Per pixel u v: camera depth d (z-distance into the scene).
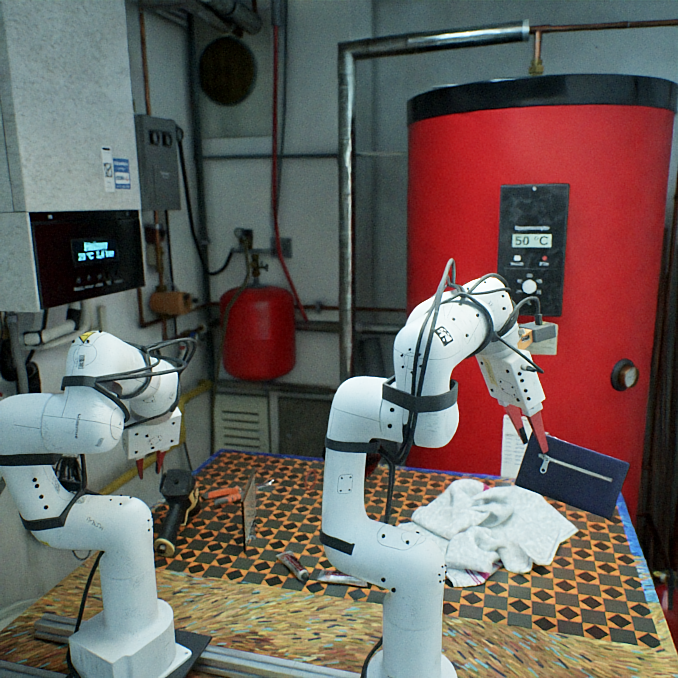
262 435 3.048
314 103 2.659
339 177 2.180
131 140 1.742
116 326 2.351
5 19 1.310
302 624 1.147
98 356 0.829
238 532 1.468
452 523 1.391
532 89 1.611
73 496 0.955
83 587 1.267
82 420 0.804
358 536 0.845
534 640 1.096
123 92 1.698
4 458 0.828
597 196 1.659
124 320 2.396
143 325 2.423
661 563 2.715
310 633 1.122
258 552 1.383
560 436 1.798
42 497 0.897
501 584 1.255
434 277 1.889
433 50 2.023
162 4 2.199
